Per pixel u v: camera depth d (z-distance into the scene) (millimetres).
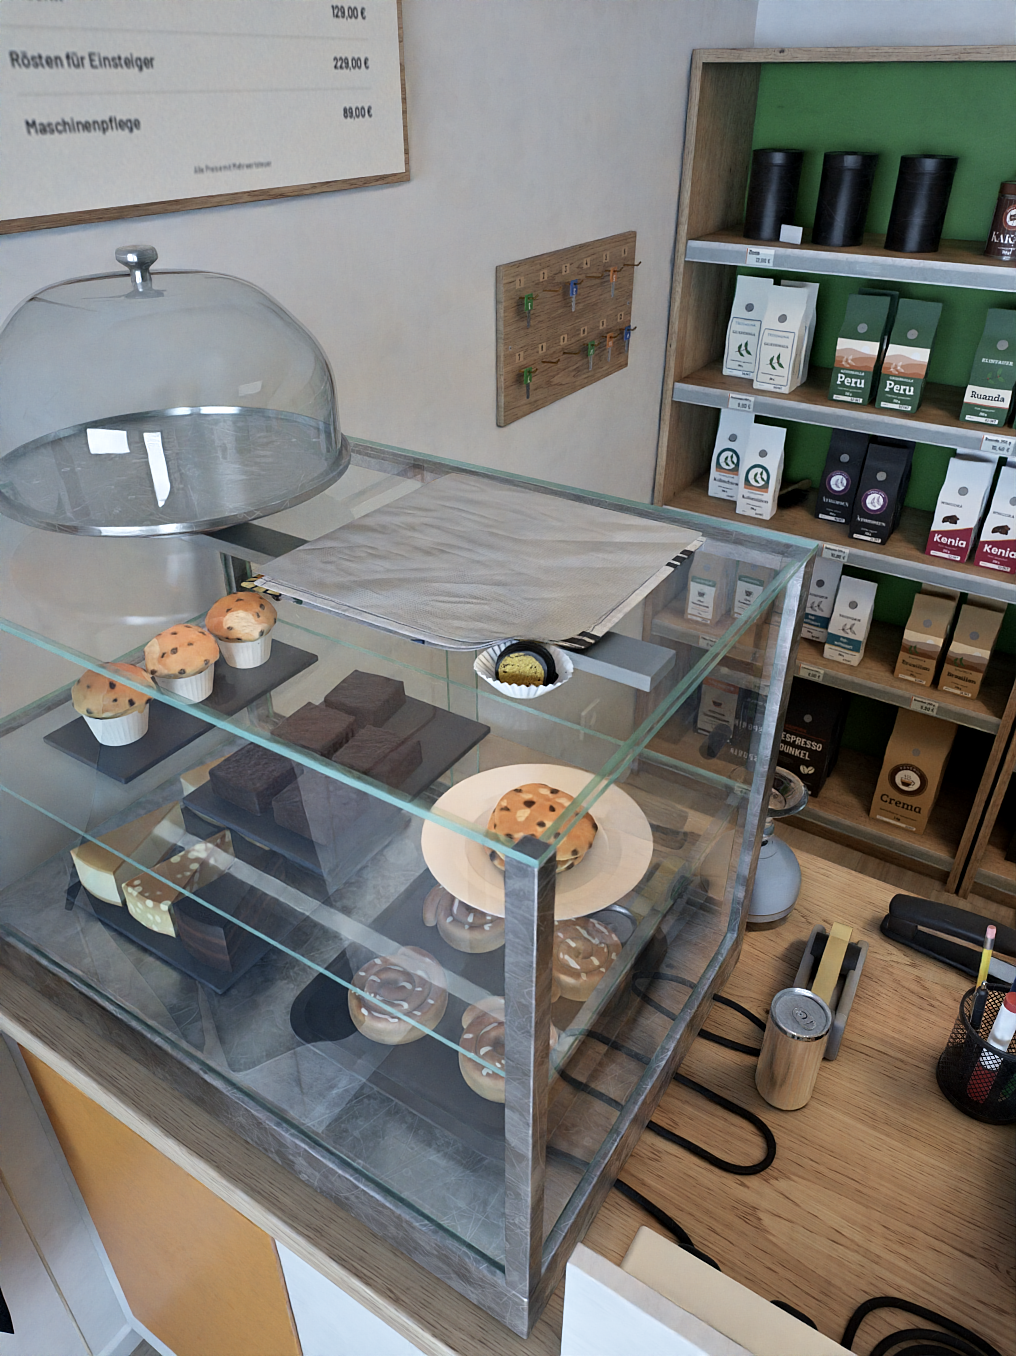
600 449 2045
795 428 2411
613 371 1953
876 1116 890
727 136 2051
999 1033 849
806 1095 885
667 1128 880
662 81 1813
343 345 1294
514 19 1397
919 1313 745
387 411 1412
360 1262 781
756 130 2155
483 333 1559
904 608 2468
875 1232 802
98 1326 1463
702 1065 936
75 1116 1099
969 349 2121
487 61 1374
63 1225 1331
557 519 807
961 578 2042
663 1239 682
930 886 2418
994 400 1898
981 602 2186
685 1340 609
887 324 2019
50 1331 1373
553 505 833
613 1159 796
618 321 1907
